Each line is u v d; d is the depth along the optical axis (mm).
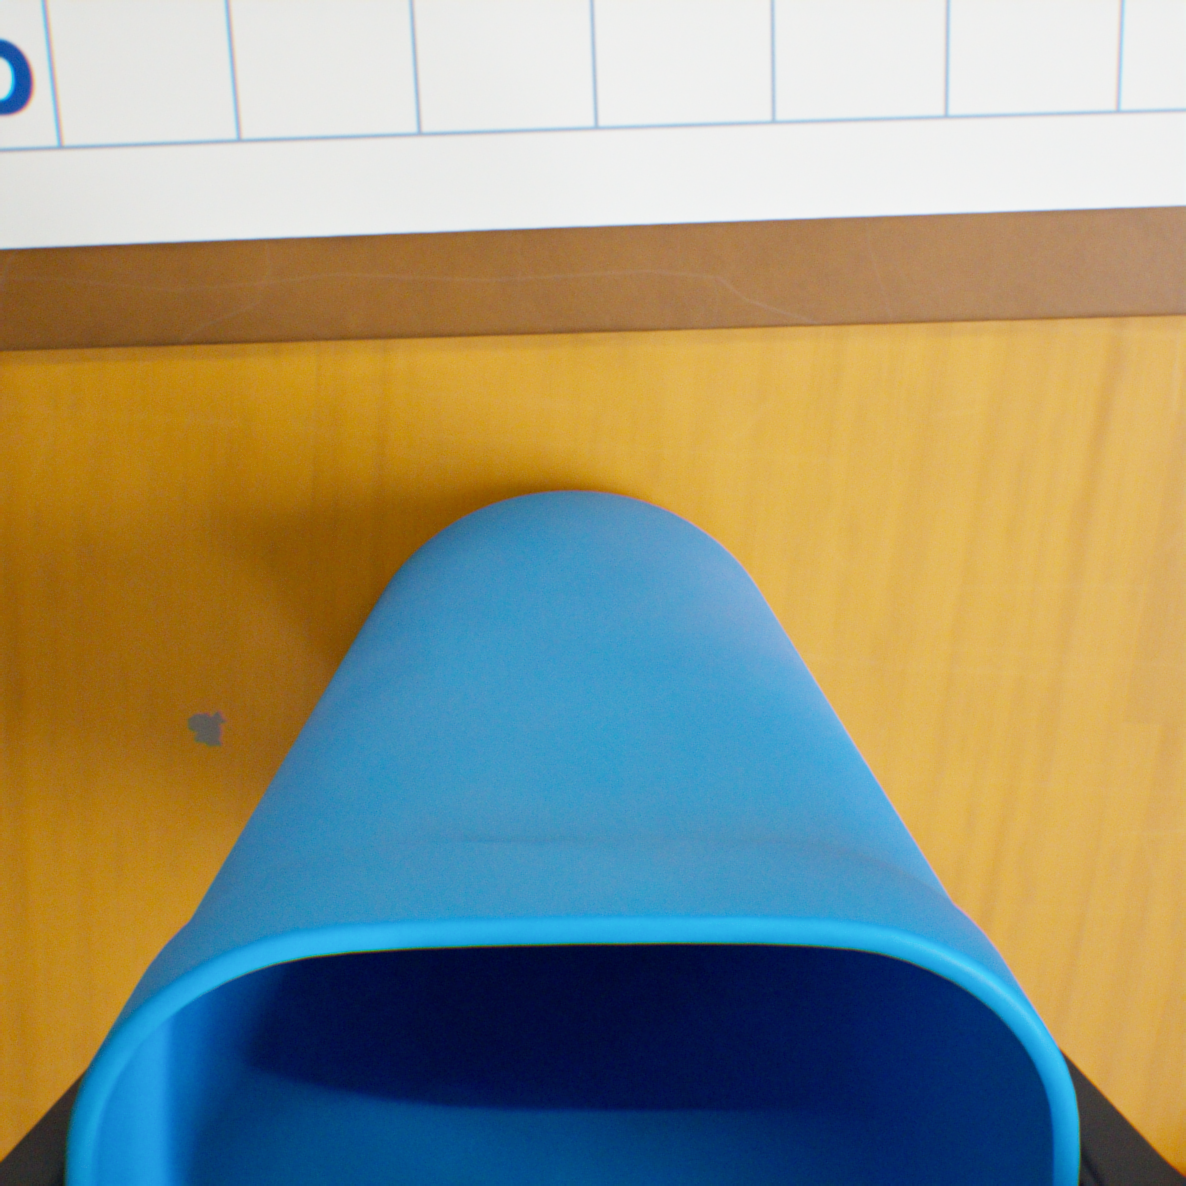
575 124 181
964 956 101
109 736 201
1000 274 190
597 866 104
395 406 193
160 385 190
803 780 122
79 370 189
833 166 185
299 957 98
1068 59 183
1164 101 185
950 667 206
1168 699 209
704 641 147
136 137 179
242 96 178
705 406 195
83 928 207
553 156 182
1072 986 220
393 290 186
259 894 104
